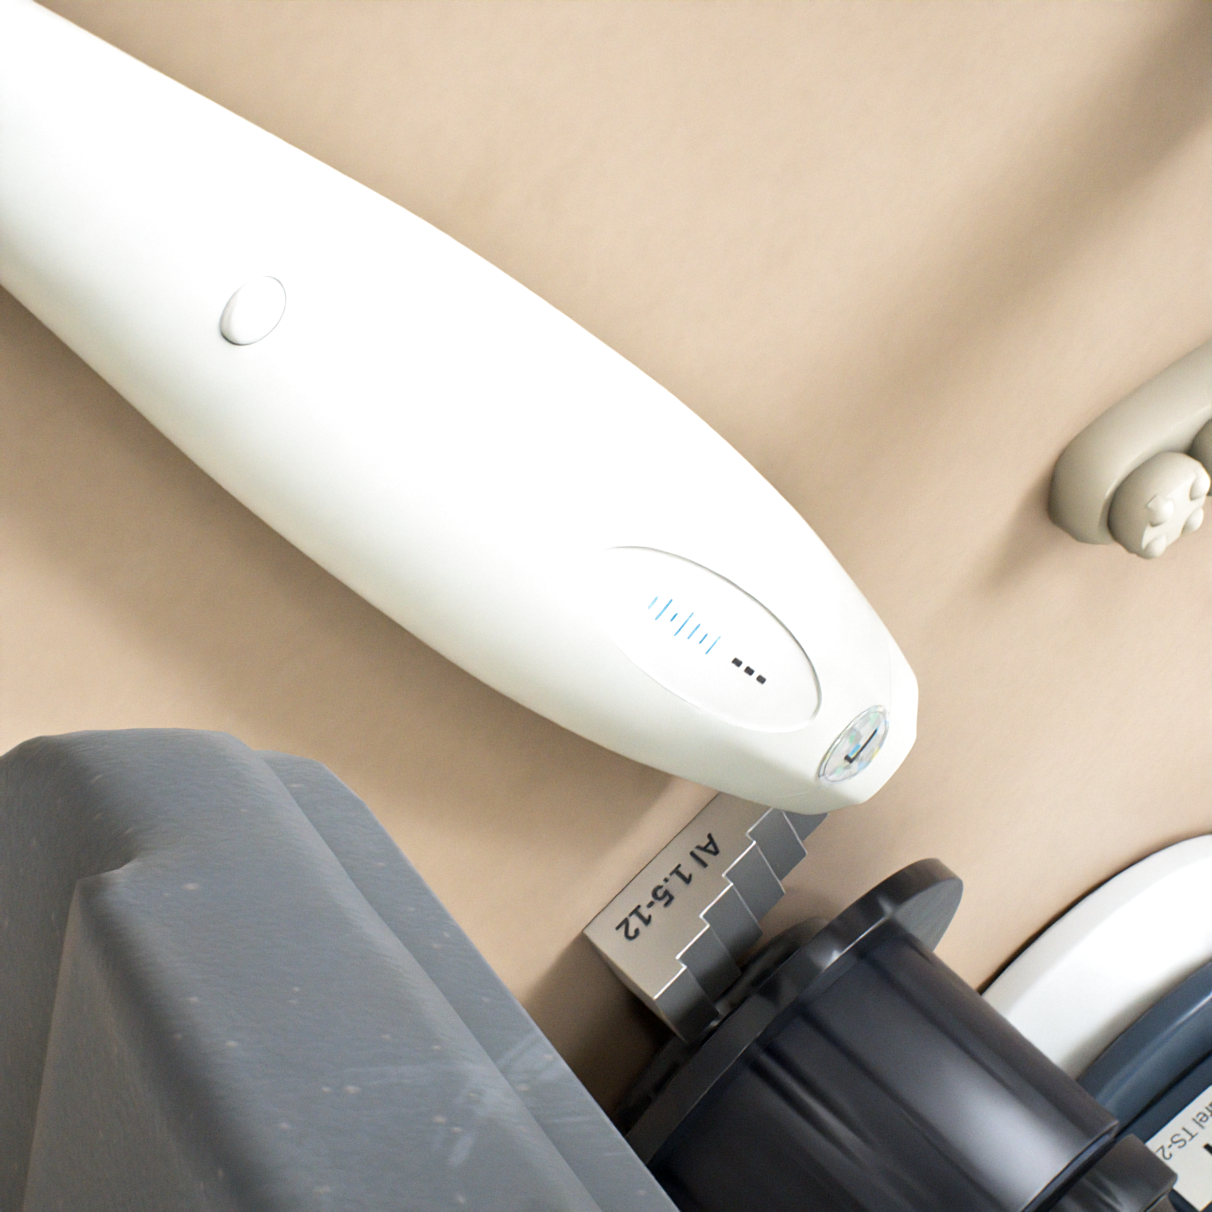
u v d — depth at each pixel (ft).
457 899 0.971
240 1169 0.271
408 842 0.930
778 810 1.048
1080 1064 1.330
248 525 0.782
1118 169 0.987
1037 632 1.157
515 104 0.756
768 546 0.855
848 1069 1.043
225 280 0.648
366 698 0.867
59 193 0.601
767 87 0.826
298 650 0.830
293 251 0.660
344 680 0.854
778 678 0.895
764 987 1.027
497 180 0.769
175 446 0.744
